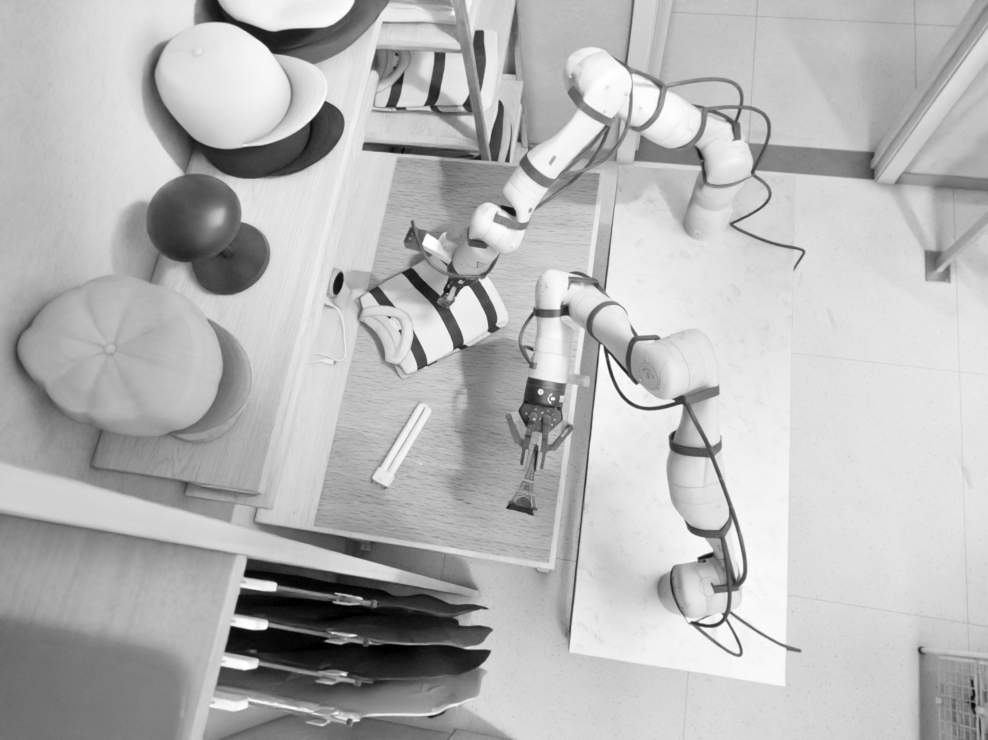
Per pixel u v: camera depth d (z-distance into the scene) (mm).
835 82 2845
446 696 1379
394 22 1611
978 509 2309
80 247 1033
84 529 650
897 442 2397
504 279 1817
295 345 1139
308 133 1248
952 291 2538
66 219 1000
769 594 1532
